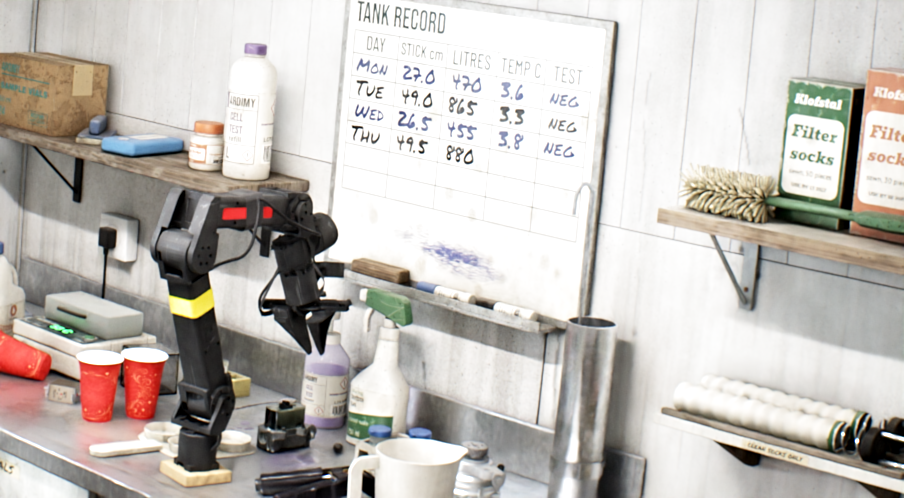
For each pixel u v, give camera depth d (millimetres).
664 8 2905
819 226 2604
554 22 3035
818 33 2714
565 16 3020
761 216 2610
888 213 2481
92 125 3638
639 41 2937
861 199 2553
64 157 3934
